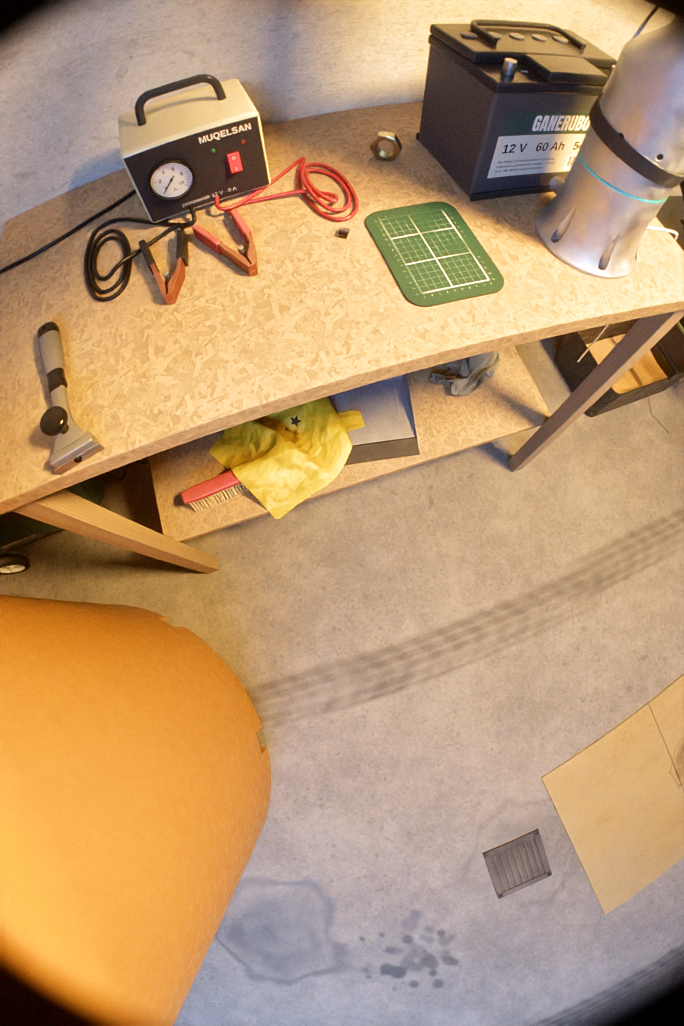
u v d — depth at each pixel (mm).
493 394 1051
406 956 893
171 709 692
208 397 429
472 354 469
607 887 928
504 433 1022
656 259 494
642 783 1019
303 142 555
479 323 453
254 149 445
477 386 1036
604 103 313
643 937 864
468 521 1250
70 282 483
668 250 501
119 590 1196
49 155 477
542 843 988
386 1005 838
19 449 417
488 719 1097
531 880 952
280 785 1051
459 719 1099
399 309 458
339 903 949
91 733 460
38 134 438
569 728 1082
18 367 447
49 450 415
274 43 446
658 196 359
